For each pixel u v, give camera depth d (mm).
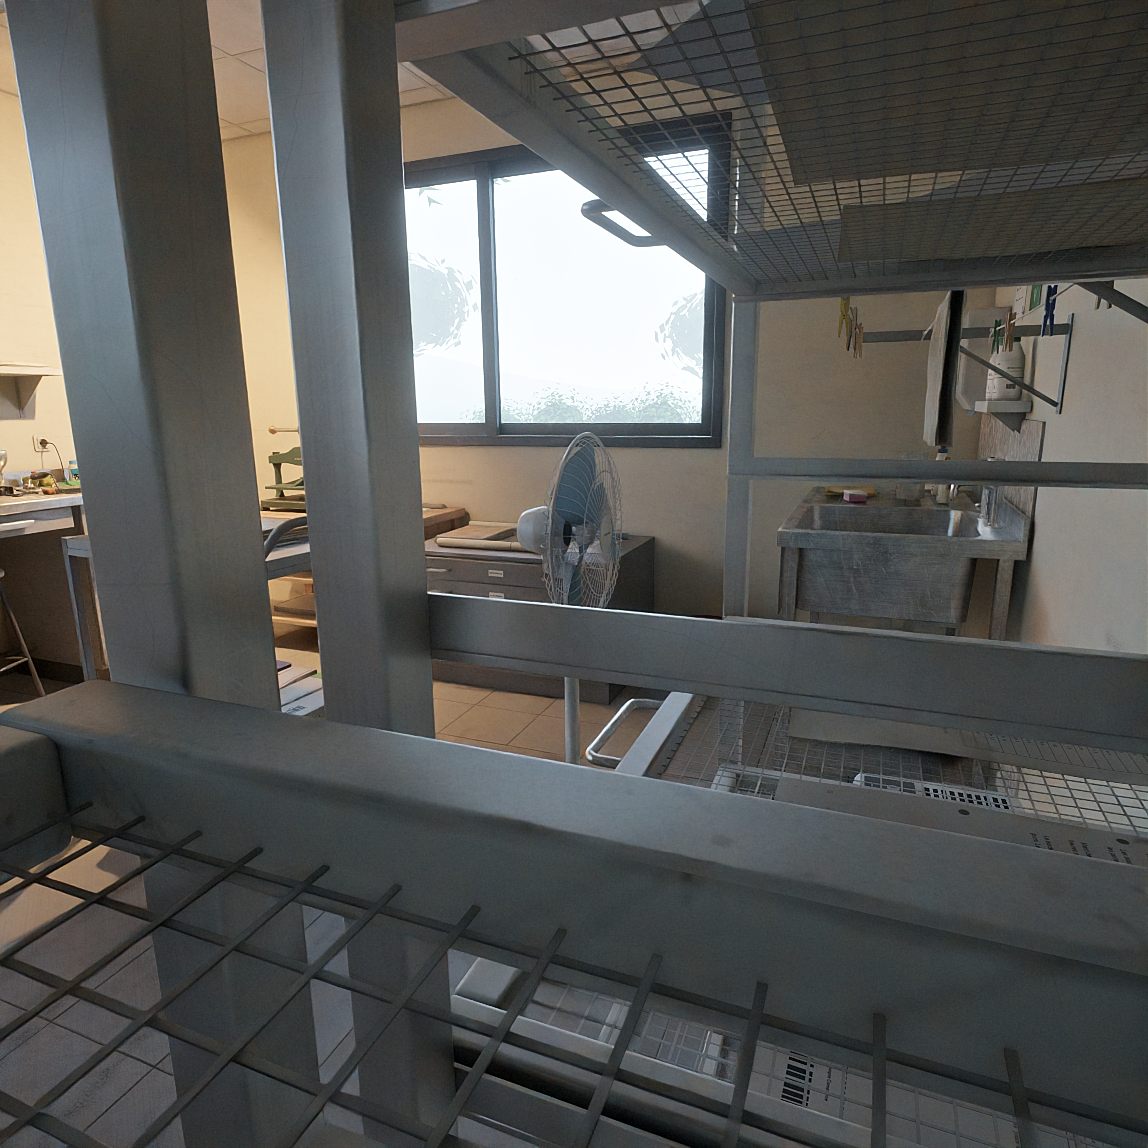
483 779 109
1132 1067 73
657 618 208
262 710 134
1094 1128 75
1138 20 236
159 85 138
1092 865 87
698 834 94
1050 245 581
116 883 106
